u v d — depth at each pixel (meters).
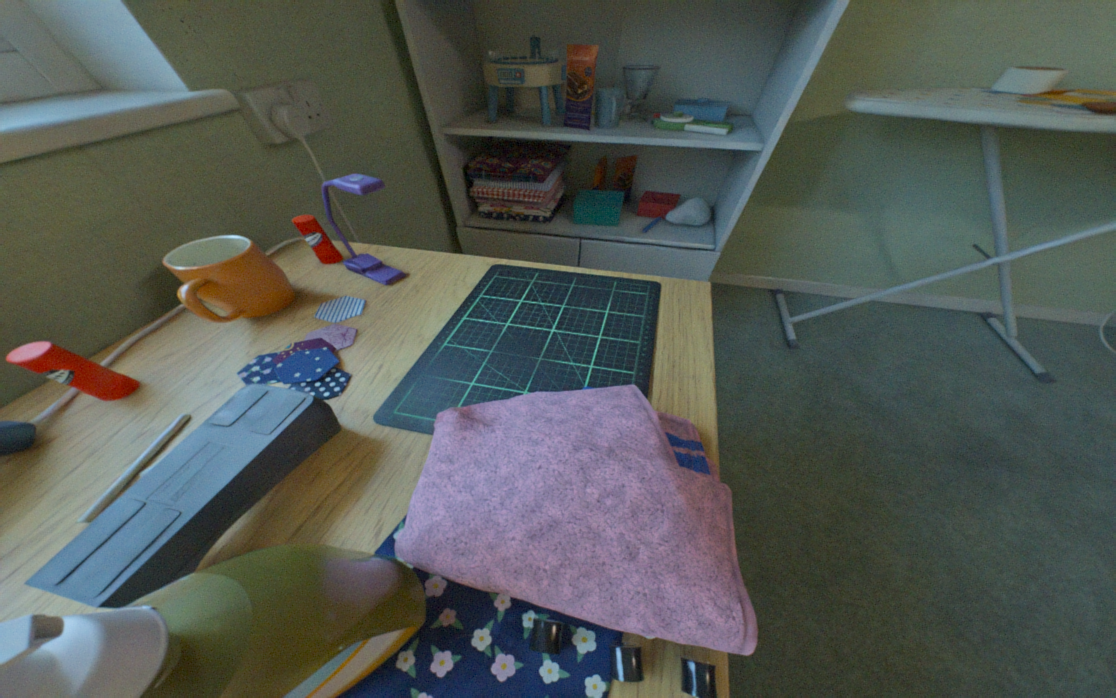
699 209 1.108
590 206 1.123
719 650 0.187
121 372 0.361
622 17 0.918
